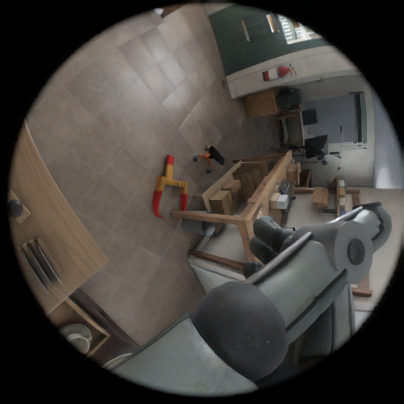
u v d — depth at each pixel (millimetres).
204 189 2224
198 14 1991
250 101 3015
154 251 1633
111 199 1299
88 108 1122
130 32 1290
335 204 2031
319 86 4272
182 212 1698
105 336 575
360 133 4134
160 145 1653
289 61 2029
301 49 1875
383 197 1824
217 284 2006
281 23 1796
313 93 4448
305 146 3868
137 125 1448
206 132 2223
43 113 895
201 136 2147
